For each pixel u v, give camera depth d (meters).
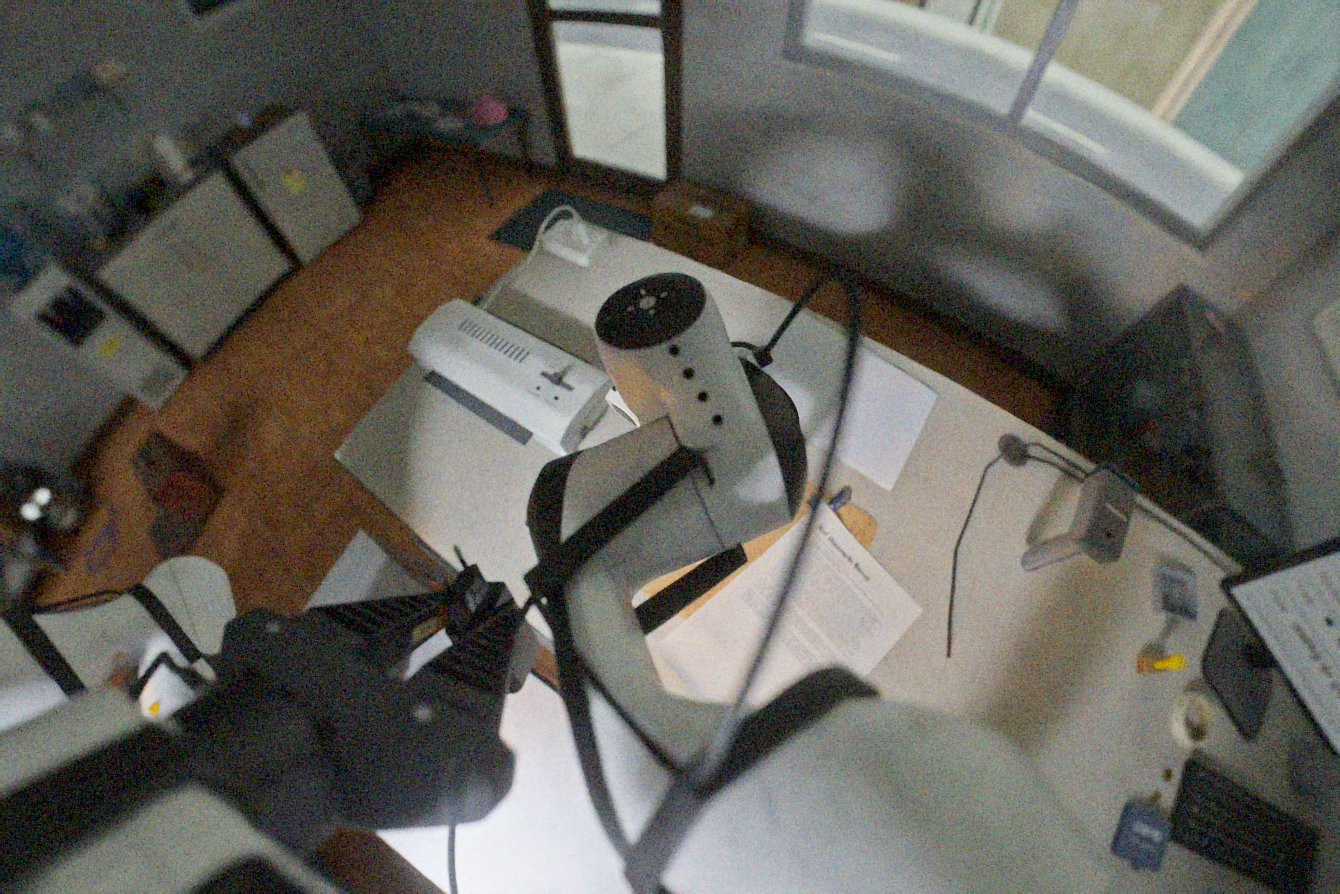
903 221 1.684
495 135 2.025
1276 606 0.384
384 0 1.732
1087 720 0.467
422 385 0.694
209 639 0.301
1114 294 1.342
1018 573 0.573
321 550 1.411
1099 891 0.054
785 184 1.841
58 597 1.133
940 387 0.720
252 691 0.088
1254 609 0.417
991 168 1.301
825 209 1.843
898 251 1.813
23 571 1.009
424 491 0.609
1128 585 0.558
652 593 0.556
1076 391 1.596
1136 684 0.483
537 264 0.830
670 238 2.083
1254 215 0.800
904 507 0.619
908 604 0.555
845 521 0.606
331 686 0.115
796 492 0.257
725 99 1.624
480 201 2.387
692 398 0.246
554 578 0.206
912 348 1.921
